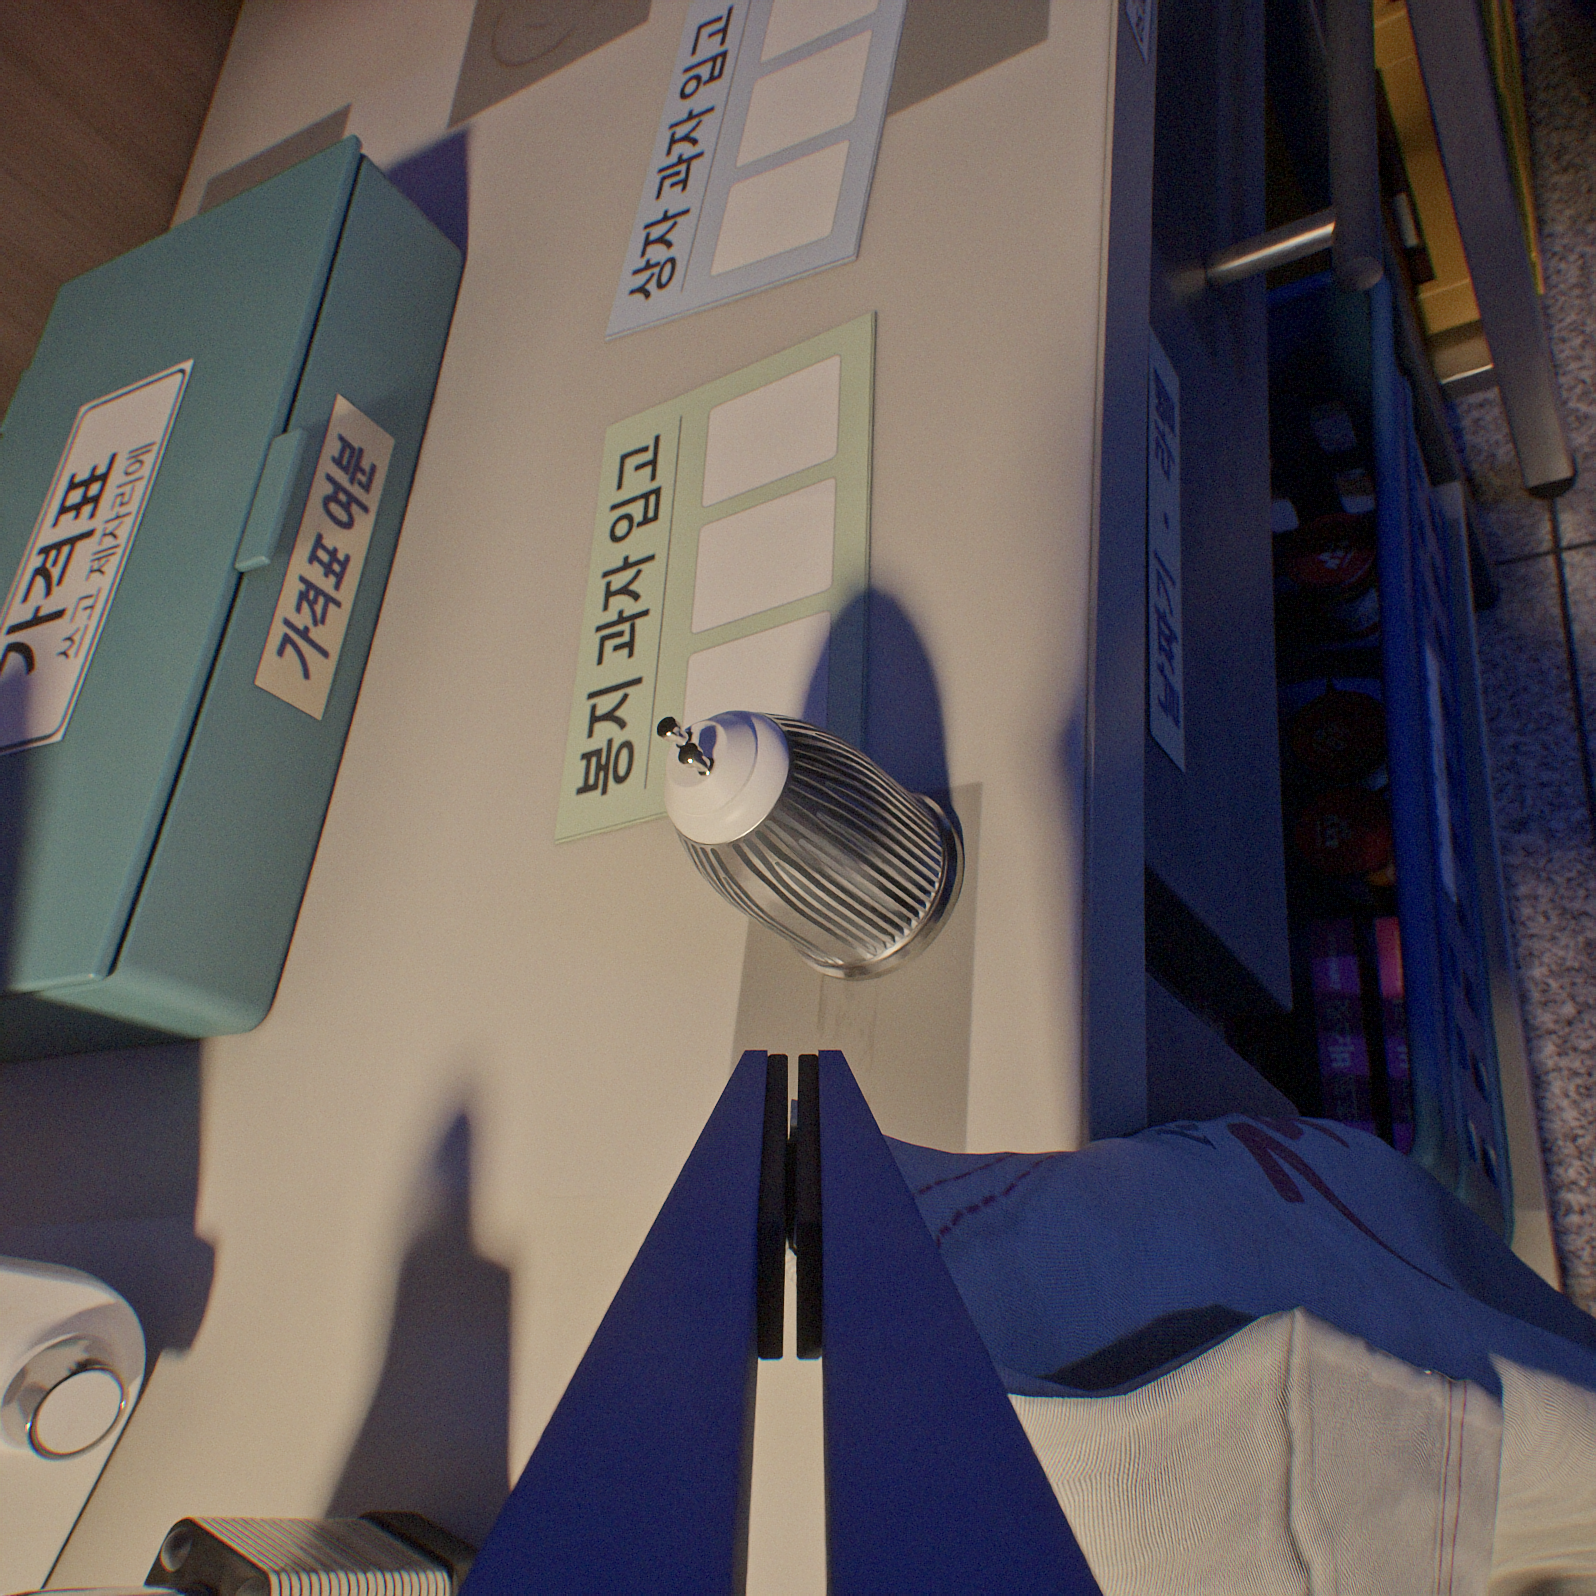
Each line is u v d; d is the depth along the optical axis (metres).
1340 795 0.866
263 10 0.617
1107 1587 0.167
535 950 0.310
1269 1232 0.218
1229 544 0.392
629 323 0.387
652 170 0.411
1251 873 0.362
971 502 0.296
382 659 0.386
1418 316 1.051
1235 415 0.419
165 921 0.327
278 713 0.361
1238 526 0.404
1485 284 0.975
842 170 0.363
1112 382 0.297
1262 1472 0.178
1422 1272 0.265
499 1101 0.297
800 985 0.268
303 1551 0.228
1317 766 0.881
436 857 0.340
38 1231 0.358
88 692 0.365
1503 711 1.107
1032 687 0.268
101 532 0.398
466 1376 0.272
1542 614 1.124
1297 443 0.939
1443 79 0.849
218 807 0.343
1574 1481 0.264
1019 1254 0.172
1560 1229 0.952
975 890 0.256
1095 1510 0.158
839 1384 0.088
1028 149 0.331
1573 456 1.165
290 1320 0.302
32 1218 0.362
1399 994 0.796
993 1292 0.165
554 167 0.444
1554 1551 0.309
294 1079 0.333
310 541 0.378
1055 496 0.285
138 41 0.589
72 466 0.424
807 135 0.377
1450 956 0.777
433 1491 0.265
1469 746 0.930
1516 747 1.091
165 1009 0.331
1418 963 0.641
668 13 0.443
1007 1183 0.180
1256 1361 0.172
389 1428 0.277
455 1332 0.278
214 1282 0.319
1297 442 0.938
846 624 0.299
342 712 0.378
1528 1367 0.252
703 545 0.334
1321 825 0.865
